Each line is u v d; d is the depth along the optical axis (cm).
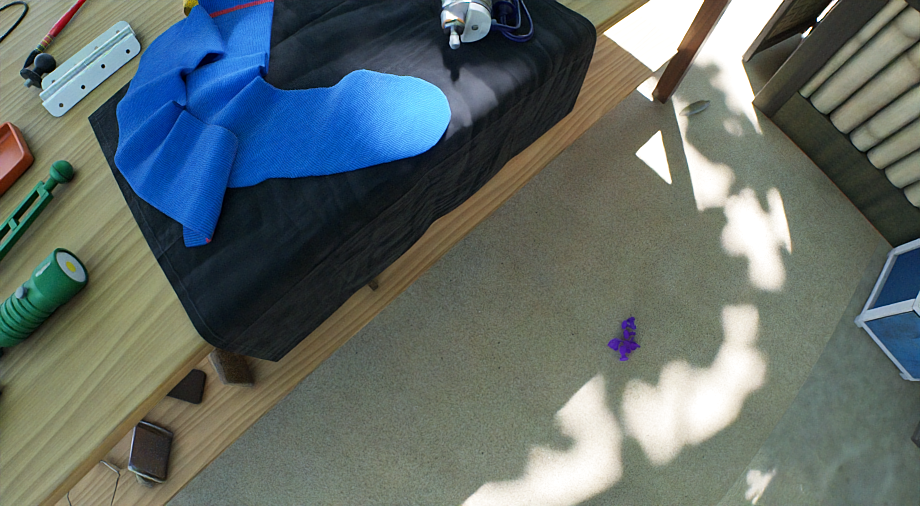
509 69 37.7
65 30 42.6
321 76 38.0
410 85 37.2
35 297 28.4
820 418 102.0
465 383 107.3
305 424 104.0
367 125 35.3
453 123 36.1
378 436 103.4
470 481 100.2
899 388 103.5
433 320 112.0
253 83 35.2
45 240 33.6
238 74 35.8
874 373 105.2
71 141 37.0
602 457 101.5
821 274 115.1
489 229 119.3
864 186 114.8
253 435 102.9
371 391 106.7
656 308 112.6
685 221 120.1
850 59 96.6
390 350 109.8
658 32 114.4
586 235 118.8
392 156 34.6
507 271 115.8
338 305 44.9
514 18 40.2
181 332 31.1
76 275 30.8
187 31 39.3
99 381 29.7
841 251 117.4
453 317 112.3
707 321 111.4
